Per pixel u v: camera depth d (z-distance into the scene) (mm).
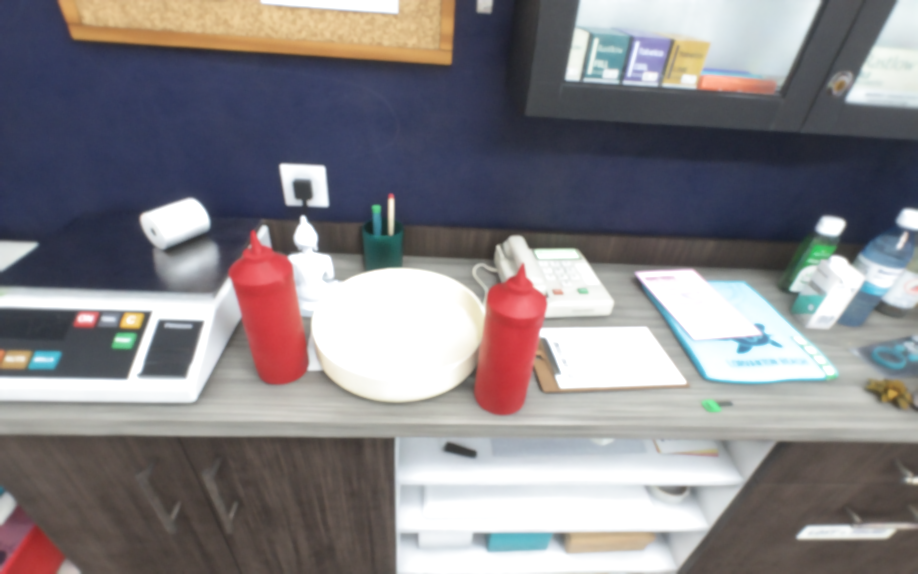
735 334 826
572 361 757
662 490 1006
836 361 818
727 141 905
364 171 911
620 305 913
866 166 948
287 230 960
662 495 974
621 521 942
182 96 816
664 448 887
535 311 565
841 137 910
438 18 751
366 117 850
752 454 829
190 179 906
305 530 846
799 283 966
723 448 902
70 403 632
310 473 742
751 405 717
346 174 913
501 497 958
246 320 618
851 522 842
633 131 886
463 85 825
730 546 953
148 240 790
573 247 1013
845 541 961
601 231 1012
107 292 674
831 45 617
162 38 748
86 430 627
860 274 834
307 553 897
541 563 1045
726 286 963
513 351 591
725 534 922
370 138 873
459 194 947
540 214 982
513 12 762
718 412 700
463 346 761
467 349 756
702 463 870
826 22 600
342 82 814
